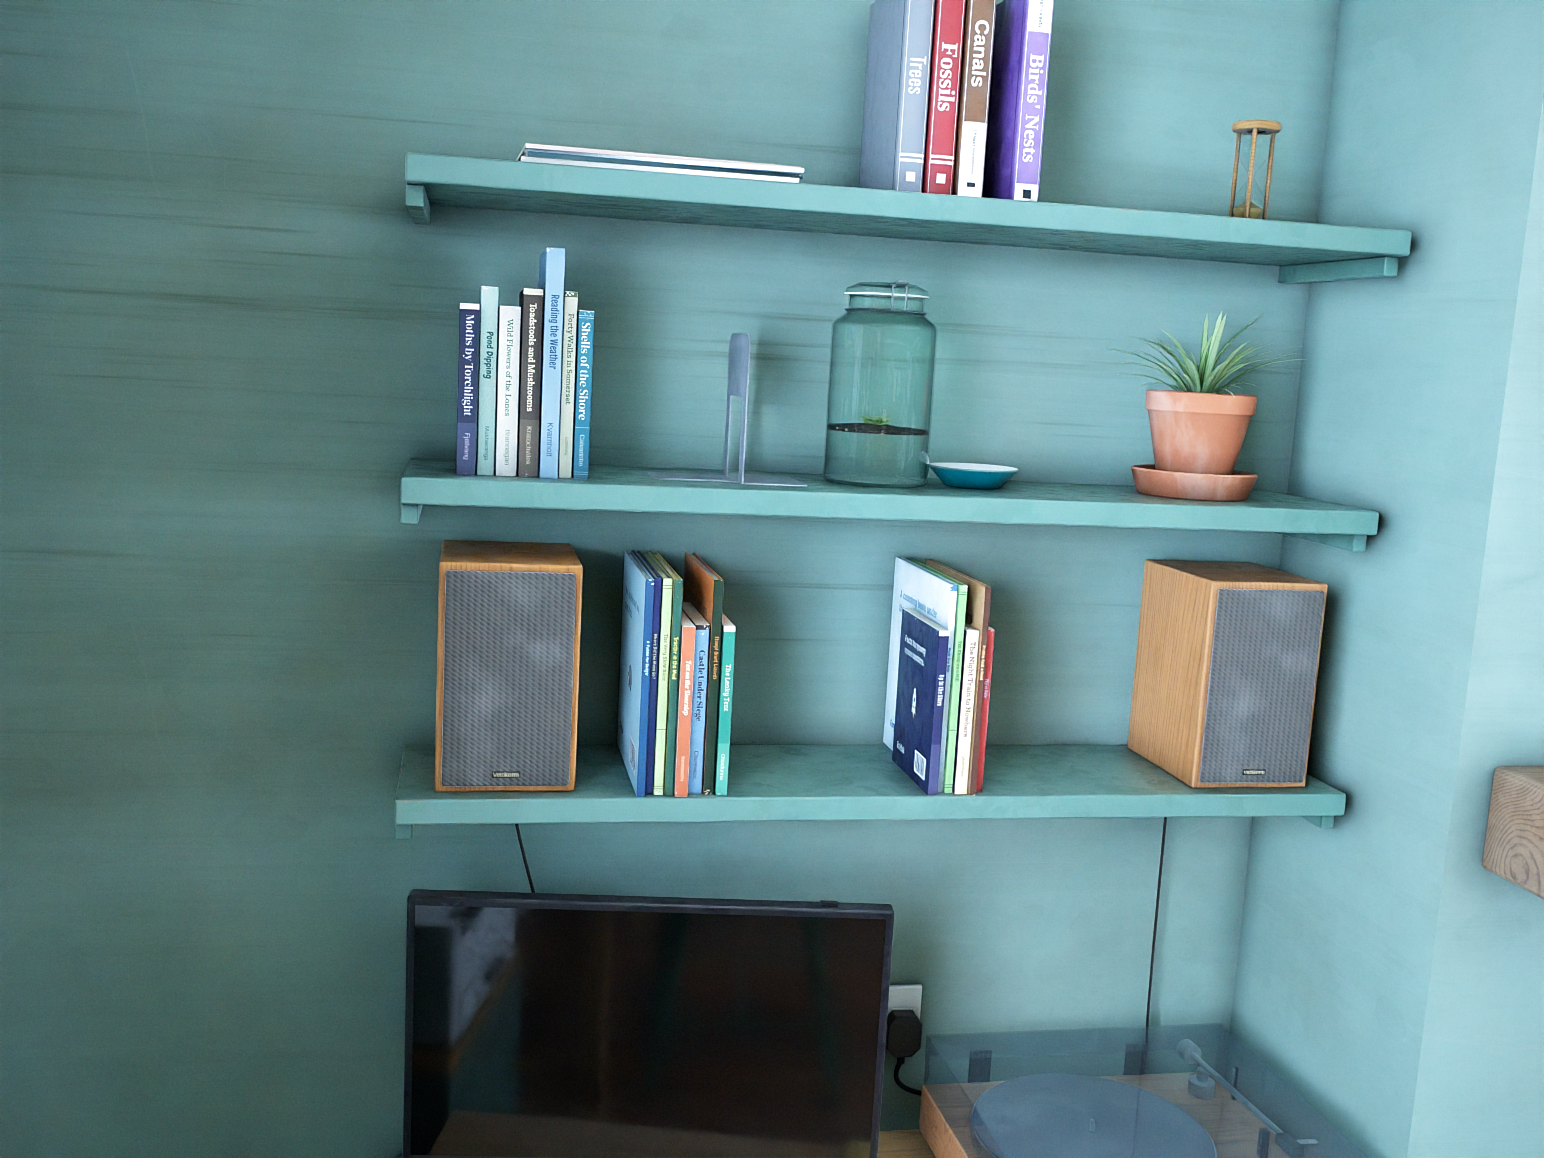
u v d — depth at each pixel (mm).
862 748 1857
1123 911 2022
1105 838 1999
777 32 1747
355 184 1683
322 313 1699
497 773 1584
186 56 1629
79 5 1600
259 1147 1840
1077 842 1992
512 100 1702
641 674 1585
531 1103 1691
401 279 1709
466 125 1696
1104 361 1891
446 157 1458
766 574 1849
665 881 1888
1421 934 1675
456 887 1836
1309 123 1893
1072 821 1986
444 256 1715
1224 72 1861
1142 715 1887
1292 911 1935
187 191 1651
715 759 1629
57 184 1624
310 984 1820
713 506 1565
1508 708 1623
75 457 1672
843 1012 1695
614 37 1712
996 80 1698
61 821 1732
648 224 1754
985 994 2002
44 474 1668
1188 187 1876
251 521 1720
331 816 1792
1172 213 1613
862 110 1781
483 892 1669
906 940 1966
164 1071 1802
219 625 1731
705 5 1726
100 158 1628
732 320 1791
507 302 1736
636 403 1784
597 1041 1684
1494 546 1587
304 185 1673
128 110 1626
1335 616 1855
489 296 1537
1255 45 1863
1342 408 1850
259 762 1765
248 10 1633
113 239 1644
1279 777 1769
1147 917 2031
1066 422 1894
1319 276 1822
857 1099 1712
